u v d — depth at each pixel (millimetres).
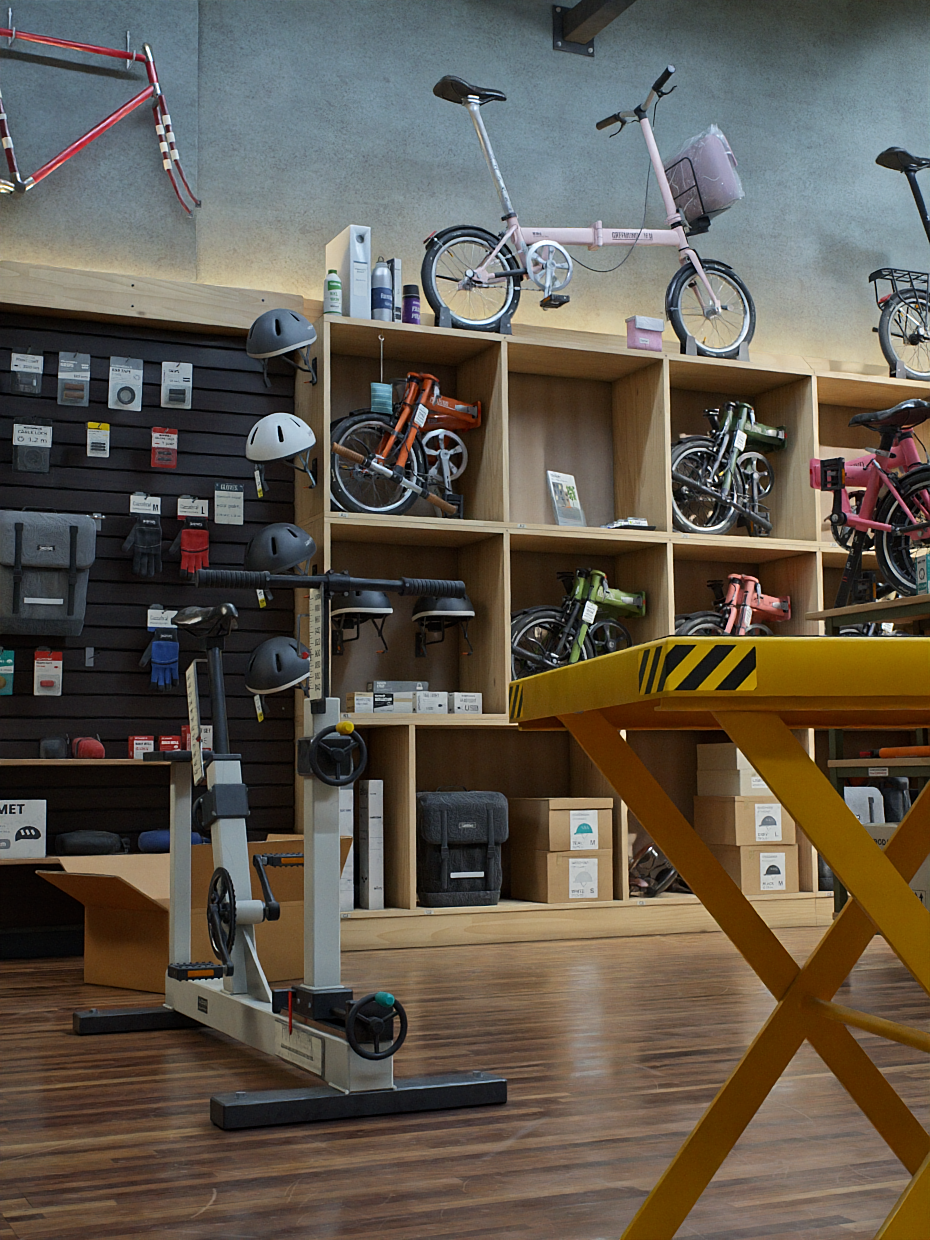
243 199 5923
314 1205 2169
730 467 6271
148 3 5756
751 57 6895
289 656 5251
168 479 5617
